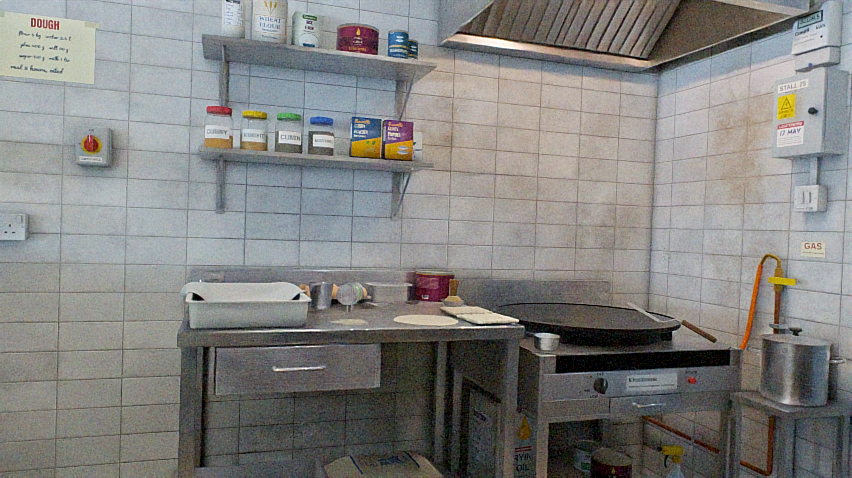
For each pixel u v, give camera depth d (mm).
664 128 2758
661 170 2769
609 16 2477
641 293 2813
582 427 2736
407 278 2445
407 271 2444
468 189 2532
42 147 2050
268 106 2274
